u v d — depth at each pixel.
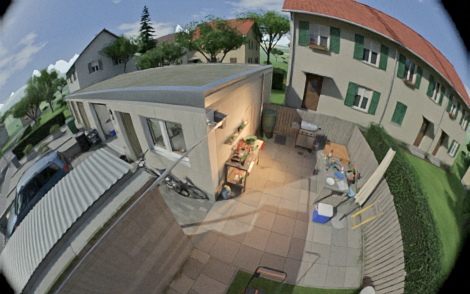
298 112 5.351
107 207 0.899
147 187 1.217
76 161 4.605
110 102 3.454
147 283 1.266
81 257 0.528
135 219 1.108
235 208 3.350
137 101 2.795
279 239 2.615
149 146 3.594
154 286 1.409
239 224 2.993
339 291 1.291
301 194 3.556
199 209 3.328
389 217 1.508
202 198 3.601
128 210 0.989
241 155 3.556
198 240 2.669
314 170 4.067
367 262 1.470
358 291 1.071
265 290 1.734
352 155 4.272
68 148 4.573
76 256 0.476
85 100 4.738
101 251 0.725
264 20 15.733
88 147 5.308
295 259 2.182
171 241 1.729
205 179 3.144
